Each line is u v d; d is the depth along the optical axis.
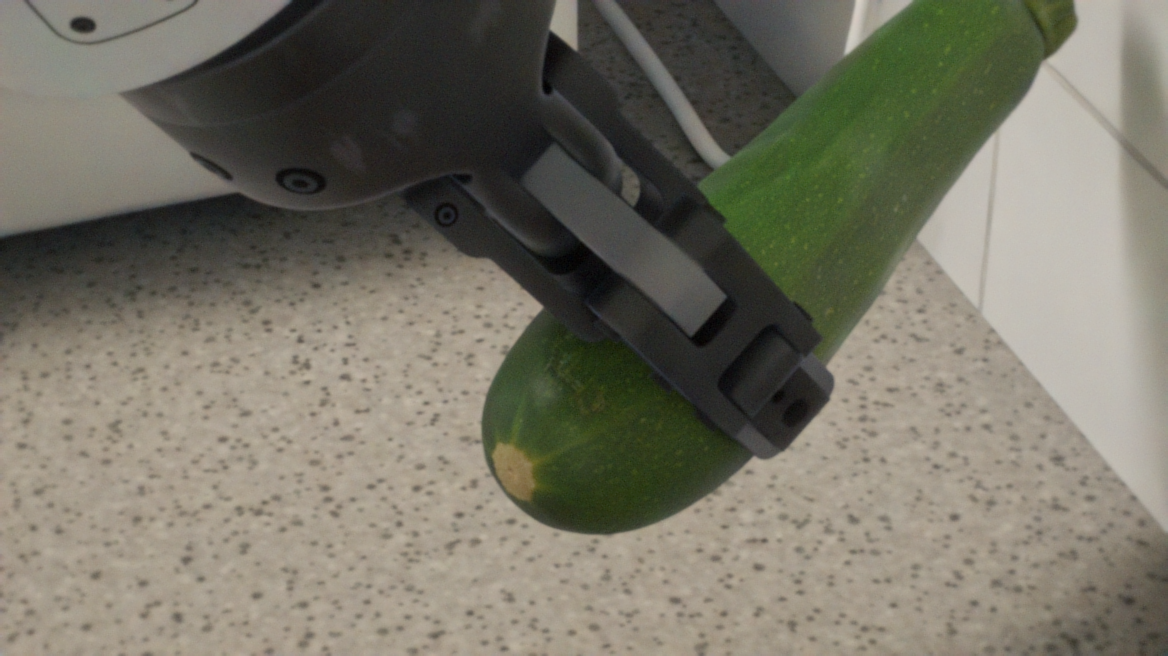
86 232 0.814
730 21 0.921
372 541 0.697
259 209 0.825
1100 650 0.662
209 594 0.679
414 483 0.716
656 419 0.536
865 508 0.708
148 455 0.726
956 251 0.788
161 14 0.394
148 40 0.398
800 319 0.486
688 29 0.916
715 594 0.680
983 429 0.735
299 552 0.693
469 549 0.694
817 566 0.688
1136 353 0.697
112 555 0.692
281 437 0.732
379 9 0.425
